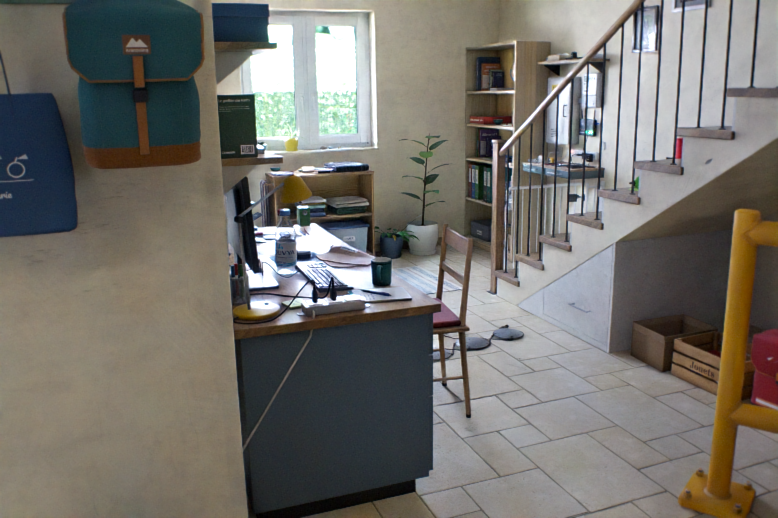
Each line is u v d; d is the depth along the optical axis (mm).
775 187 3473
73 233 1793
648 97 4820
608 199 3844
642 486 2629
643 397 3398
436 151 6630
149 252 1873
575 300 4229
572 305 4198
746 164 3033
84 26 1492
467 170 6746
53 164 1677
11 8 1632
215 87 1842
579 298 4189
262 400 2318
